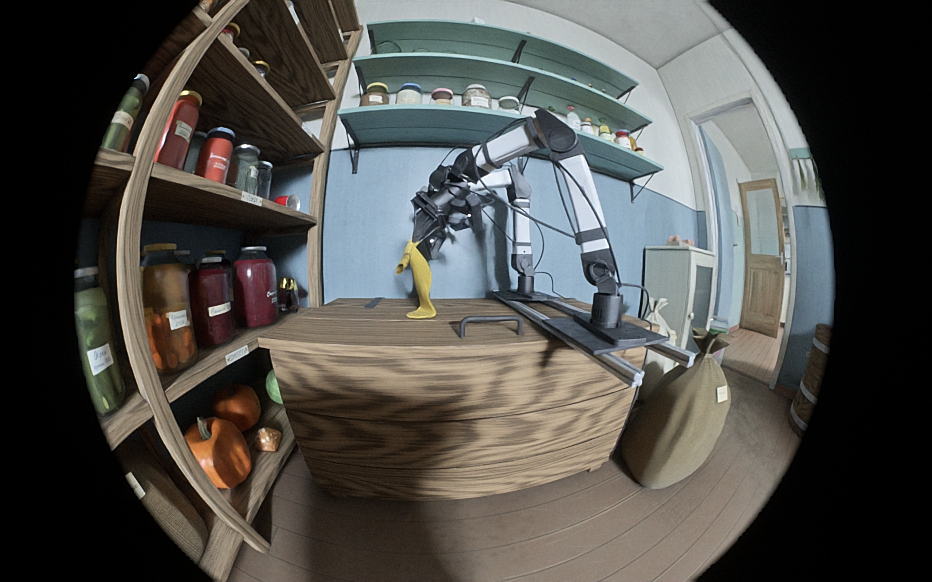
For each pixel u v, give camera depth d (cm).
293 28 28.0
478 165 52.2
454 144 94.8
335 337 42.2
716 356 88.1
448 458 46.3
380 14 76.5
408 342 42.2
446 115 71.3
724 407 29.9
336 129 87.2
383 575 22.2
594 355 32.0
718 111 60.4
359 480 44.7
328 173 89.6
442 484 47.3
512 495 51.9
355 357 41.3
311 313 59.8
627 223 109.5
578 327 41.9
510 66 67.9
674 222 115.2
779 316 75.3
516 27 87.7
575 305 78.7
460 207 56.9
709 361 40.1
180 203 24.9
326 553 24.4
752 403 39.6
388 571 23.8
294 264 92.2
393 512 44.6
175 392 16.2
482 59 65.6
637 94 102.2
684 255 81.1
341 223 93.1
